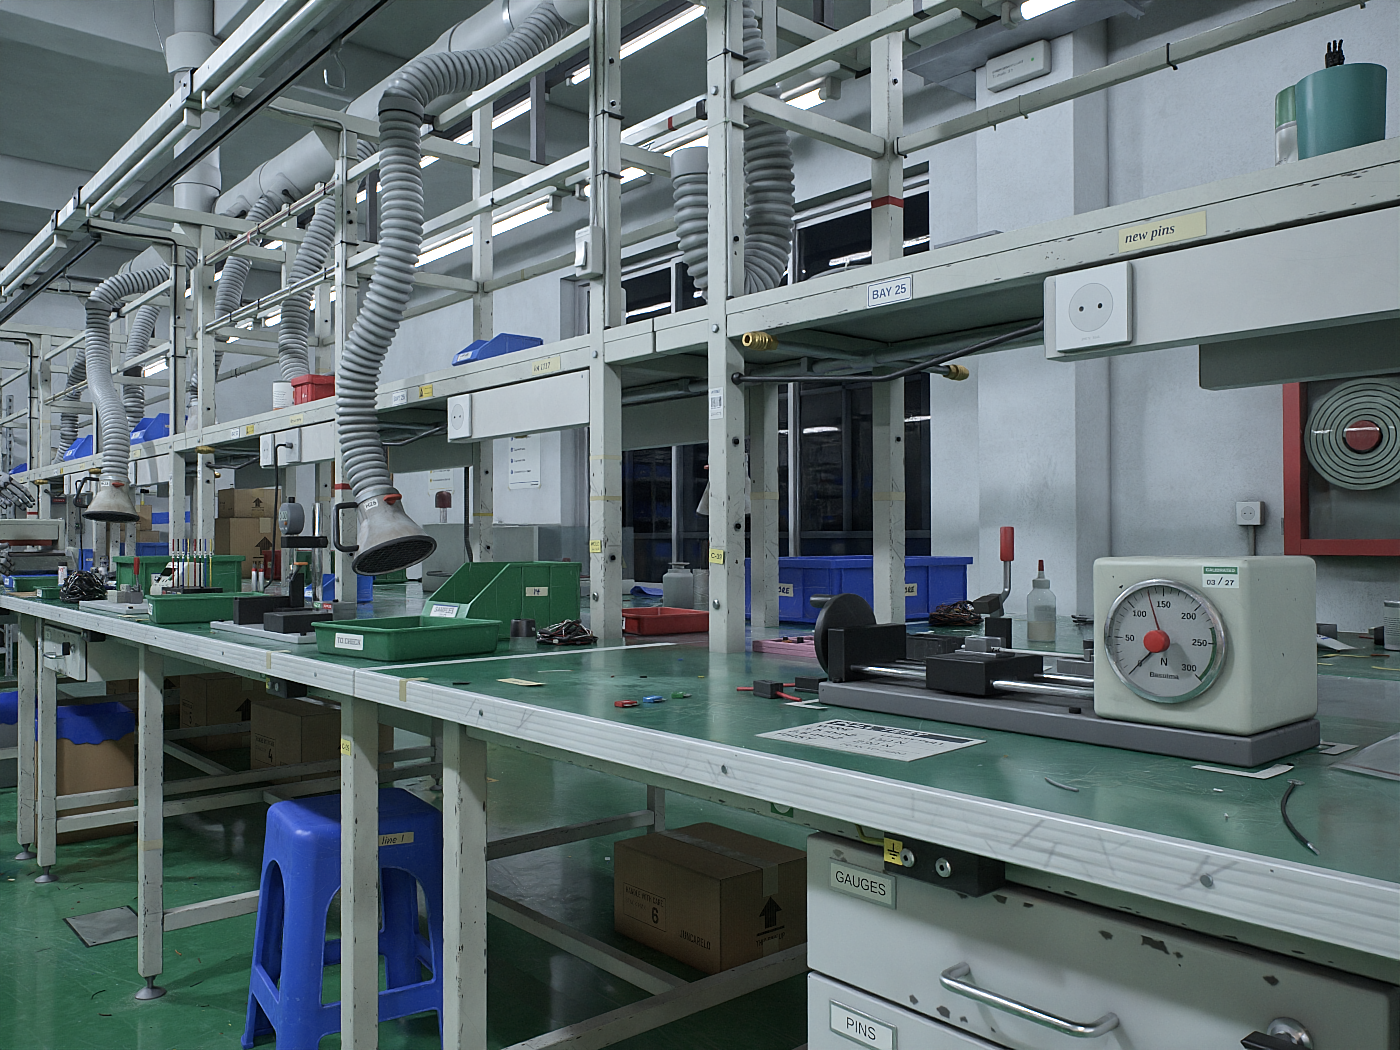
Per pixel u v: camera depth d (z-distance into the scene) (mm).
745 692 1188
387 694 1327
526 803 4029
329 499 3669
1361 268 970
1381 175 961
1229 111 4149
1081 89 1590
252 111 2472
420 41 5517
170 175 2863
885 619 1843
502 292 8105
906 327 1715
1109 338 1138
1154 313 1112
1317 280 997
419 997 1996
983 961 758
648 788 3246
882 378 1391
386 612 2499
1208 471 4202
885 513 1844
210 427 3348
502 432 2062
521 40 2408
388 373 9525
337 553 2628
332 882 1933
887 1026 819
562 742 1045
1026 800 697
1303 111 1072
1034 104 1648
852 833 856
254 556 4761
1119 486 4473
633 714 1042
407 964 2303
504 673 1362
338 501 2625
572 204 7428
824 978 872
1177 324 1094
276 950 2164
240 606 1996
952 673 1001
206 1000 2316
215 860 3326
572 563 1895
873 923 831
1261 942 626
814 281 1467
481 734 1285
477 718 1165
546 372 1954
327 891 1927
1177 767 795
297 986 1892
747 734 934
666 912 2557
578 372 1876
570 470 7575
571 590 1898
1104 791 721
